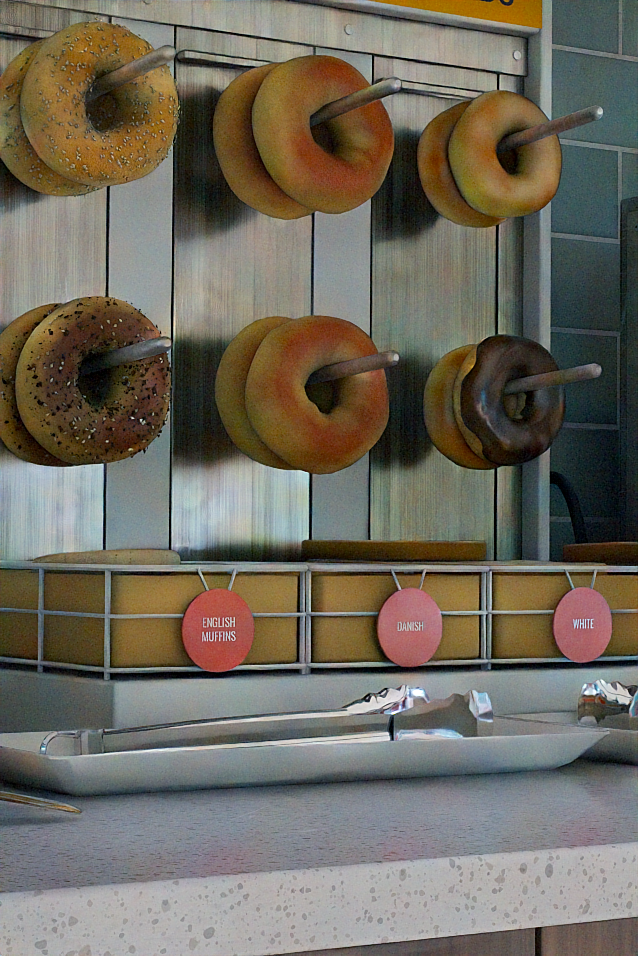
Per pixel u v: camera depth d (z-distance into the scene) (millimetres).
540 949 934
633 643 1437
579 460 1899
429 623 1343
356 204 1545
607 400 1916
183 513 1599
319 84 1528
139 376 1449
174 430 1596
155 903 804
